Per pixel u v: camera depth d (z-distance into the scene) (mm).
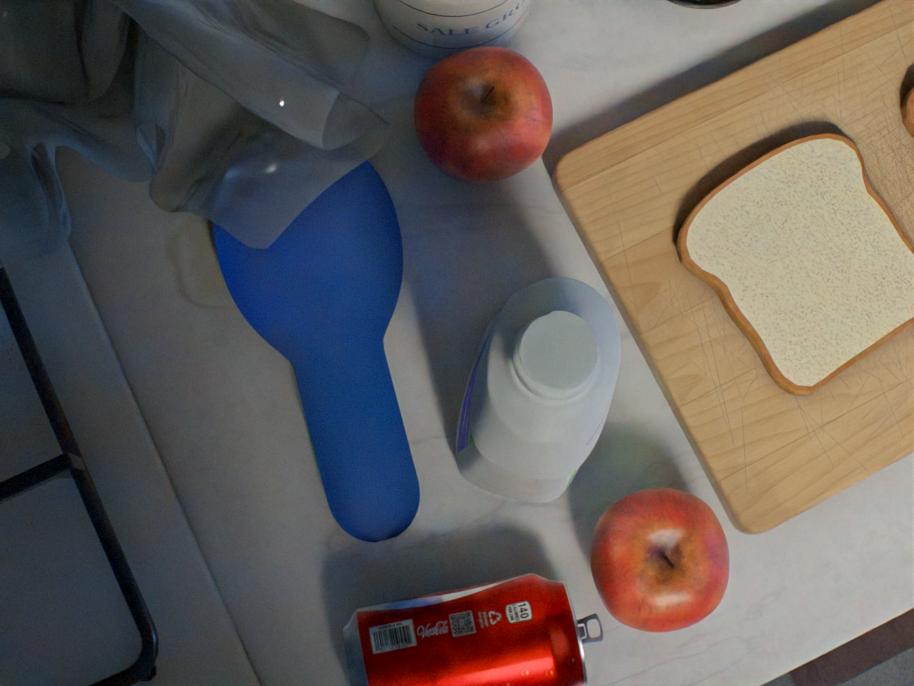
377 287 790
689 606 705
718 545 713
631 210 781
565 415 559
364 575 773
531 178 807
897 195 783
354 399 779
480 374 583
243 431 785
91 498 751
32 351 764
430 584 772
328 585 772
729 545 775
